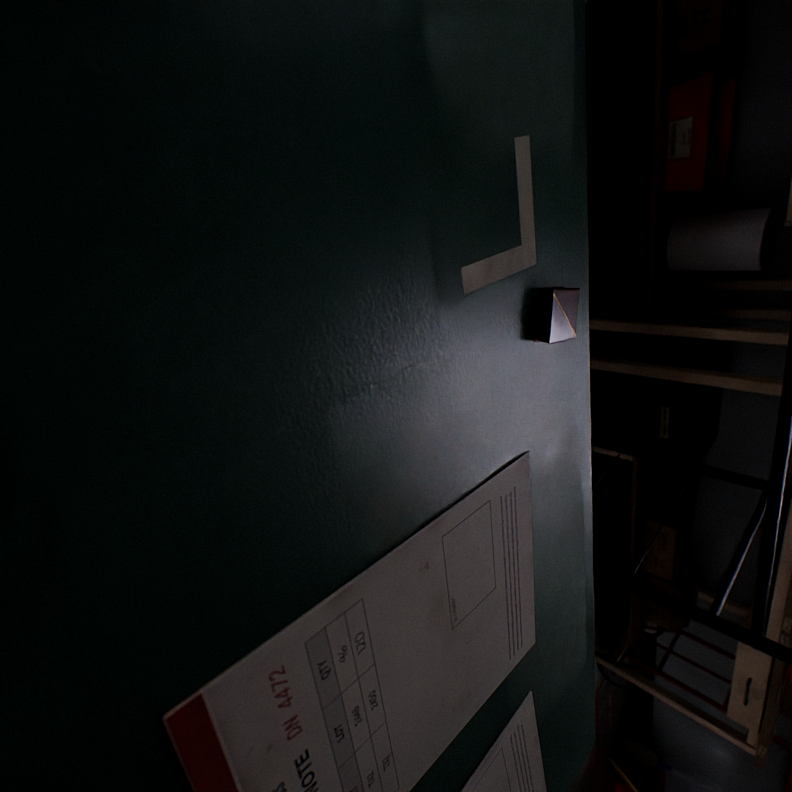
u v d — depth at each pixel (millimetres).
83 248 115
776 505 794
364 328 179
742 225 1638
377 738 226
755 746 1953
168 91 122
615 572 1182
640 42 1808
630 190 1971
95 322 120
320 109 151
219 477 150
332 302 167
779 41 1667
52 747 130
